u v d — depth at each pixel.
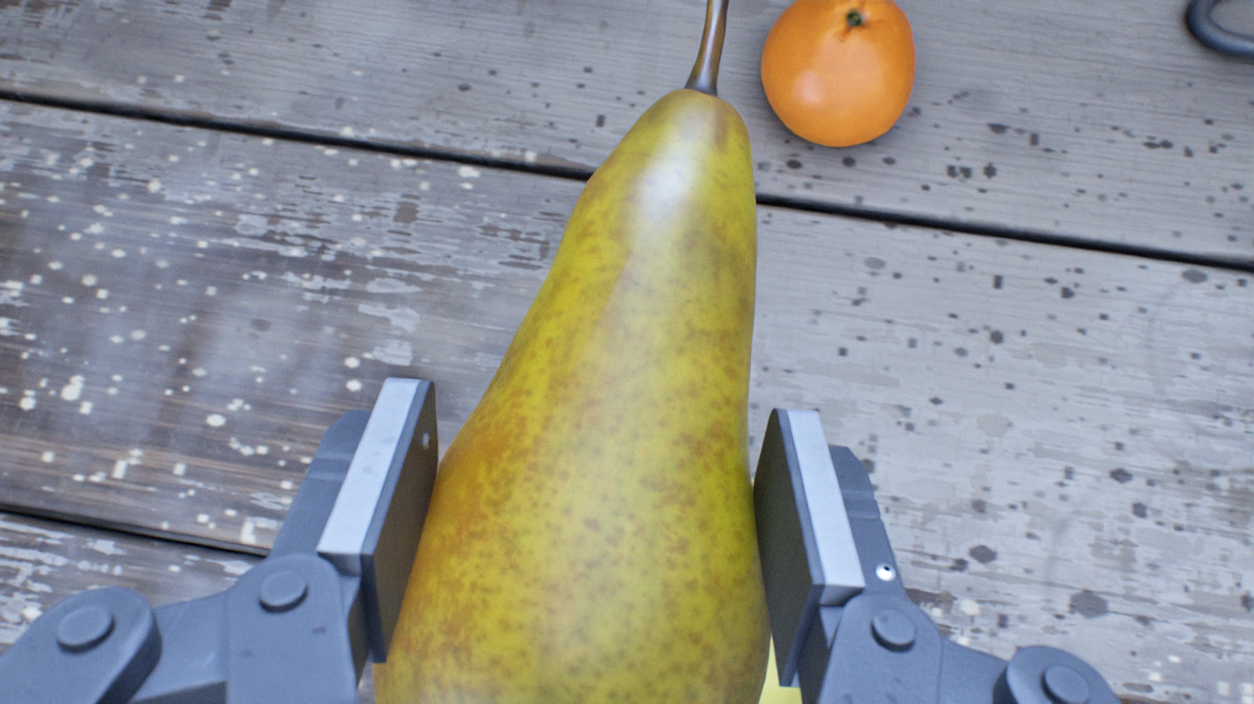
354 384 0.316
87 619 0.088
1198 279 0.318
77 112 0.352
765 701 0.228
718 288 0.139
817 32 0.296
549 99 0.347
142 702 0.089
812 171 0.335
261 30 0.360
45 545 0.303
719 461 0.135
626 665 0.120
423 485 0.131
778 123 0.341
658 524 0.126
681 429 0.131
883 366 0.312
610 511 0.125
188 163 0.344
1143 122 0.336
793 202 0.335
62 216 0.339
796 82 0.304
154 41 0.360
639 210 0.138
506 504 0.128
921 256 0.323
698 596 0.125
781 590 0.121
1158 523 0.294
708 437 0.134
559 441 0.129
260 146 0.345
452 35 0.357
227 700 0.084
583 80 0.349
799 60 0.301
